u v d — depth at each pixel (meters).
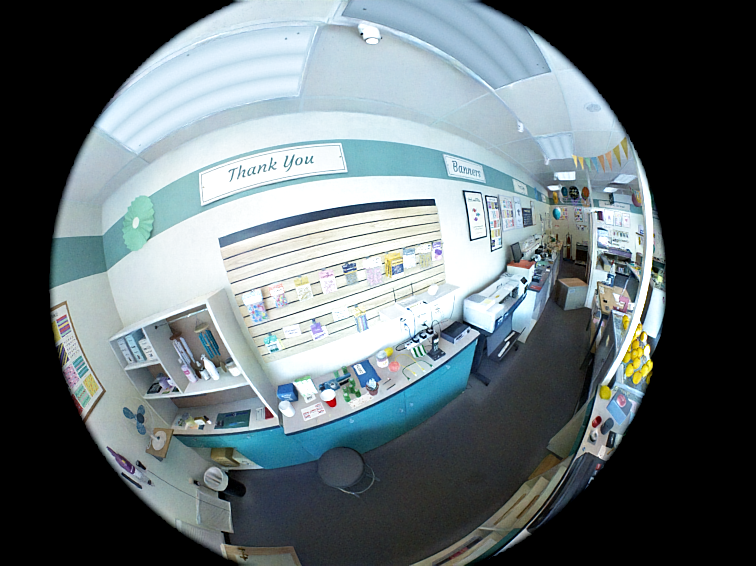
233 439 0.732
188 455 0.499
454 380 1.315
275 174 0.865
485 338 1.533
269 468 0.893
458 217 1.492
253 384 0.807
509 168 1.903
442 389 1.264
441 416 1.366
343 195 1.062
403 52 0.324
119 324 0.455
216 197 0.753
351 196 1.083
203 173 0.671
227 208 0.808
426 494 0.601
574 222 2.914
